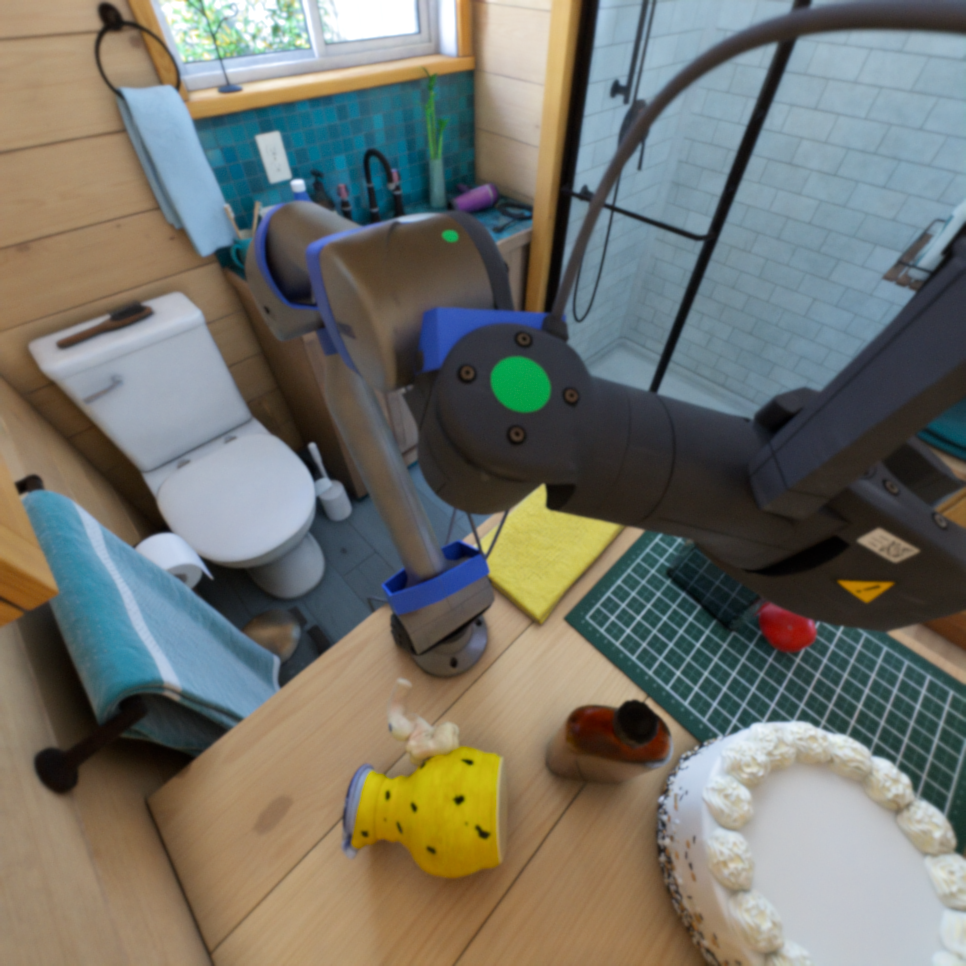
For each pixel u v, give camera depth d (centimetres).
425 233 18.6
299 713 53.9
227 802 48.4
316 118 133.1
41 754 38.7
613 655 58.4
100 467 145.9
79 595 47.6
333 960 41.1
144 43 101.9
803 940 33.5
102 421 122.4
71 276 115.2
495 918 43.0
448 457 17.6
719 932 36.3
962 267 11.9
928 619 22.1
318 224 25.1
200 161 113.2
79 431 135.9
